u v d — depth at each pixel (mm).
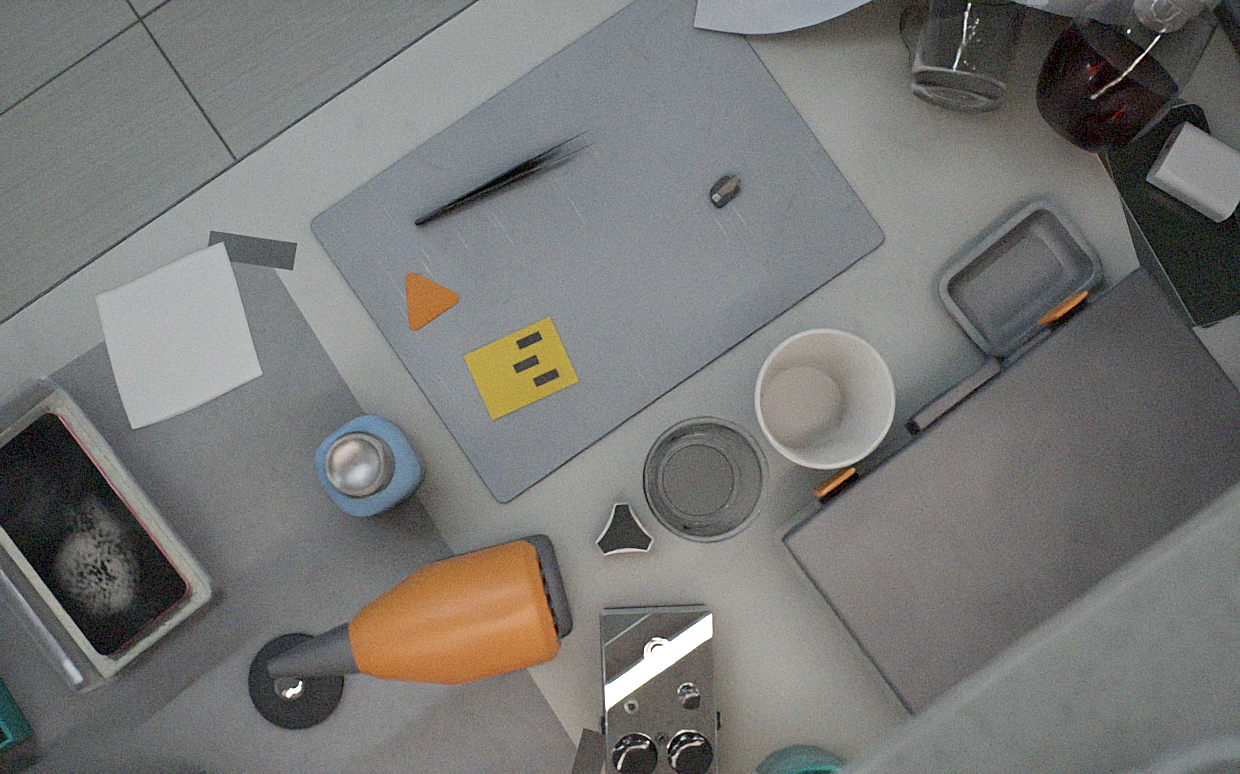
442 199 1022
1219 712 469
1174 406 908
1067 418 907
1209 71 1032
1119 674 470
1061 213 1003
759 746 1001
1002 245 1017
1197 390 908
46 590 992
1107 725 468
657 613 968
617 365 1014
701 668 965
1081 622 471
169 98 1902
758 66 1028
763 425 905
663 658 949
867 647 898
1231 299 1021
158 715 1001
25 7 1909
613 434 1014
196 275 1018
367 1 1911
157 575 983
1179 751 405
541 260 1019
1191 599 471
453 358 1014
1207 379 909
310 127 1028
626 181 1023
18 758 999
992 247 1010
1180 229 1024
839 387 1007
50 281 1886
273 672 865
